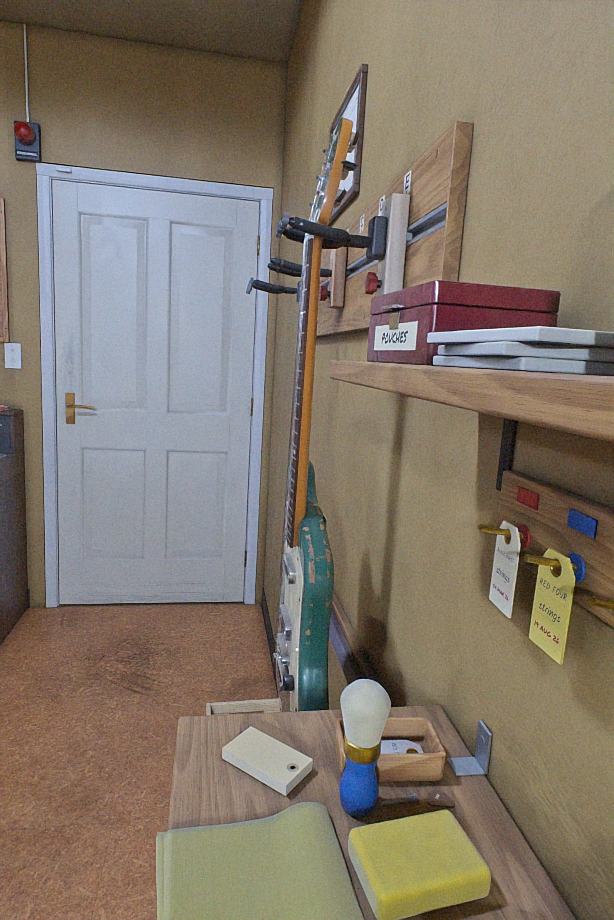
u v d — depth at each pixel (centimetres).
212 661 244.9
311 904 42.5
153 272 268.5
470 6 68.6
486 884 44.5
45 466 274.4
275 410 269.2
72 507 281.3
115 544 288.2
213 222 268.9
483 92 64.4
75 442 276.2
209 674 235.0
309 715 66.4
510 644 55.0
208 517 293.3
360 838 46.8
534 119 53.7
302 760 57.1
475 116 66.2
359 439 113.6
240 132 262.5
